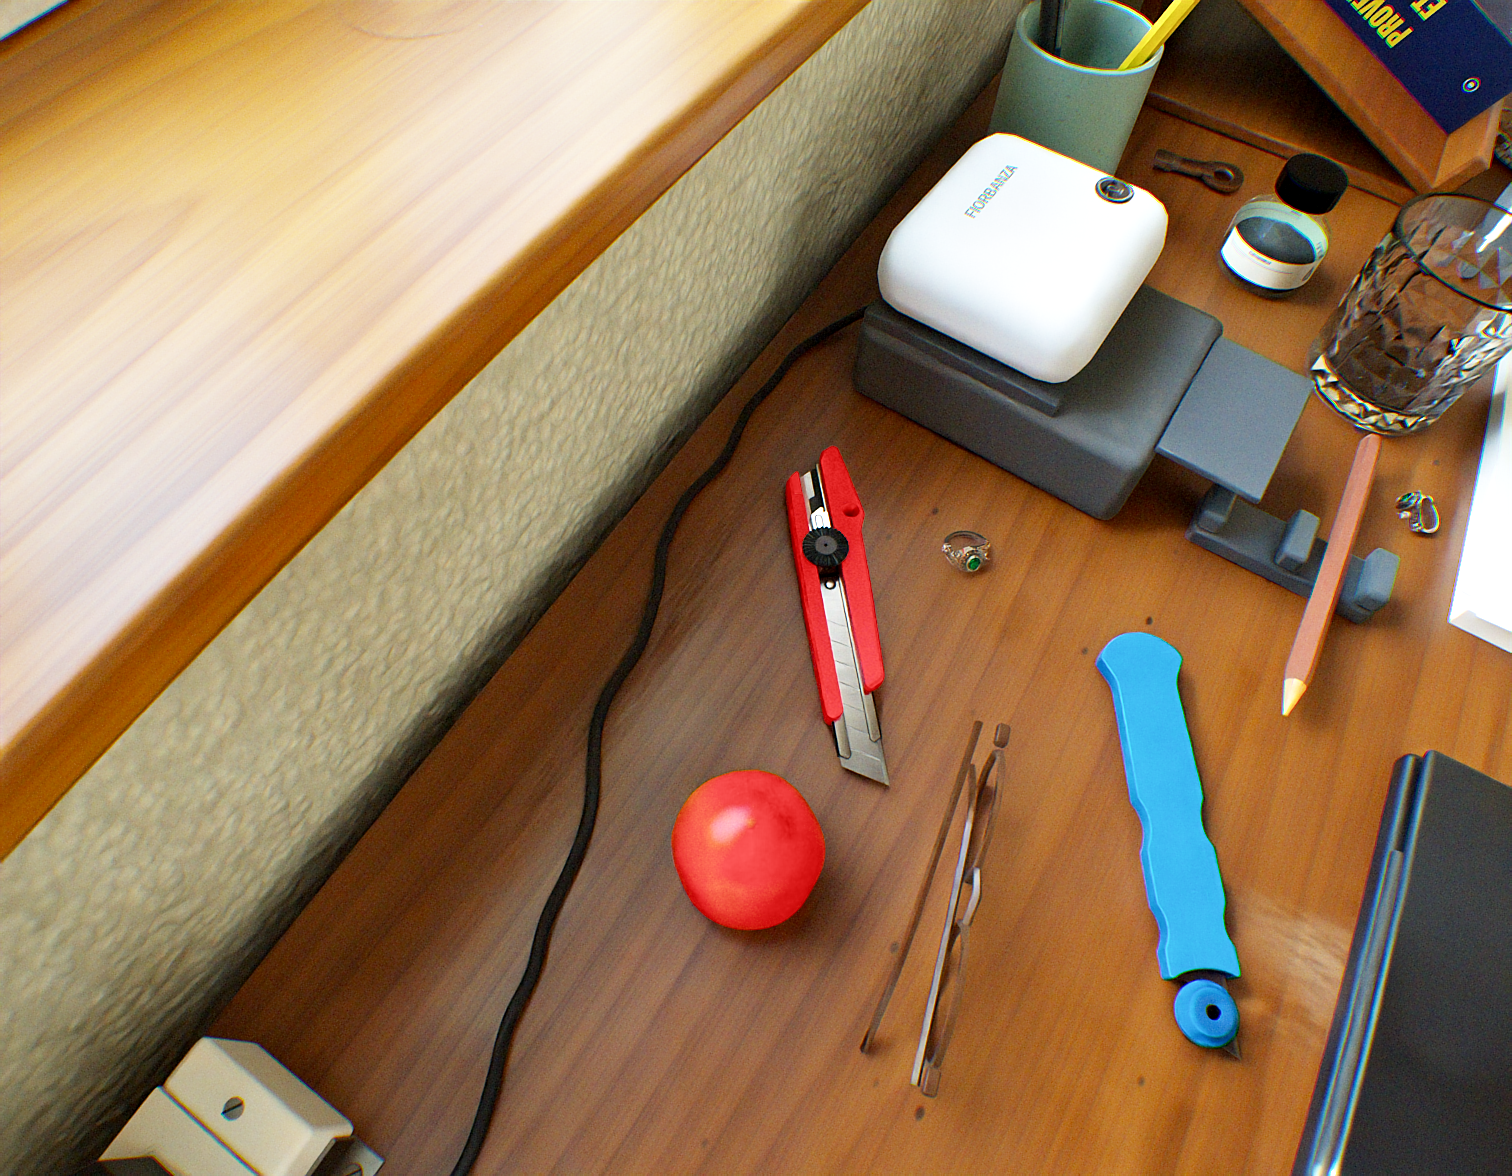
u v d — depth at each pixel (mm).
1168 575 421
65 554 210
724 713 385
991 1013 329
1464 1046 303
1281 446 396
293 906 377
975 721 351
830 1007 330
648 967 336
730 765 374
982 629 406
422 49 312
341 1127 296
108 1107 324
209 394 234
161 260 259
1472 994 311
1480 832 340
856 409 466
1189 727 385
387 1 328
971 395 419
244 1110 275
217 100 297
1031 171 406
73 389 234
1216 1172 304
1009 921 345
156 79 304
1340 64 522
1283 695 392
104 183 276
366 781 382
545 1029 325
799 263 528
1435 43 518
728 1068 320
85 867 260
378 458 246
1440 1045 303
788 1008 330
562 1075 318
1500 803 346
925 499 440
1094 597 415
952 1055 322
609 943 340
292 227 266
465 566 370
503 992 331
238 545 217
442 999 329
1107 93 457
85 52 313
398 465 302
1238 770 375
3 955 246
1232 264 509
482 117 292
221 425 229
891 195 613
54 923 259
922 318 404
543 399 361
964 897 350
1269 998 332
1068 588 417
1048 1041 325
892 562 422
